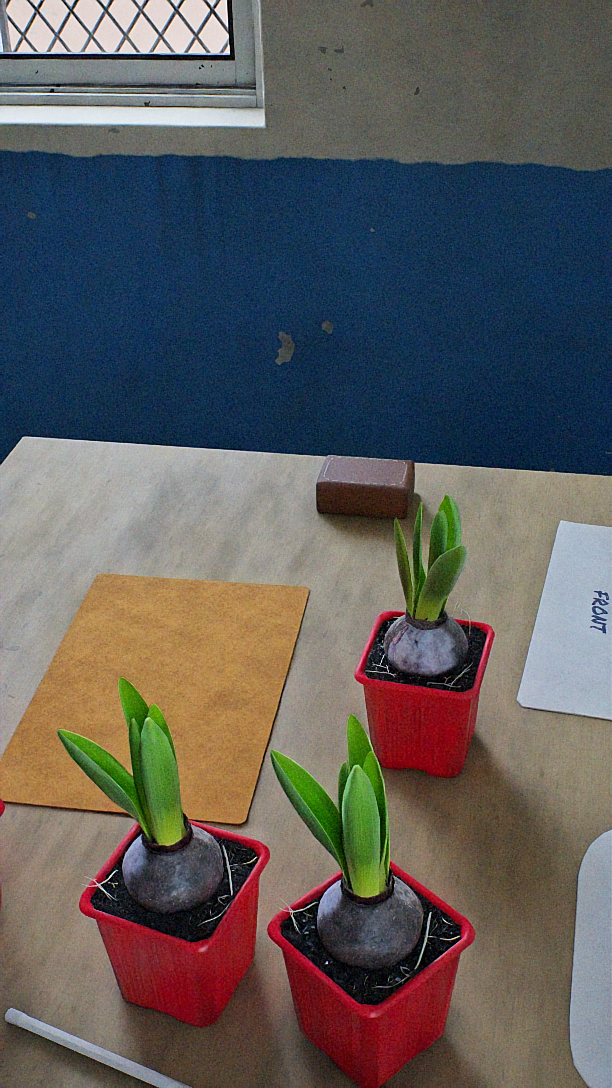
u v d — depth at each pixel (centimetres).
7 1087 75.3
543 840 90.8
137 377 230.5
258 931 84.8
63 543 125.5
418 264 209.5
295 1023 78.6
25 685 107.2
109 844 91.7
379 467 128.9
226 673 107.5
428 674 92.1
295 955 71.9
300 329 219.6
